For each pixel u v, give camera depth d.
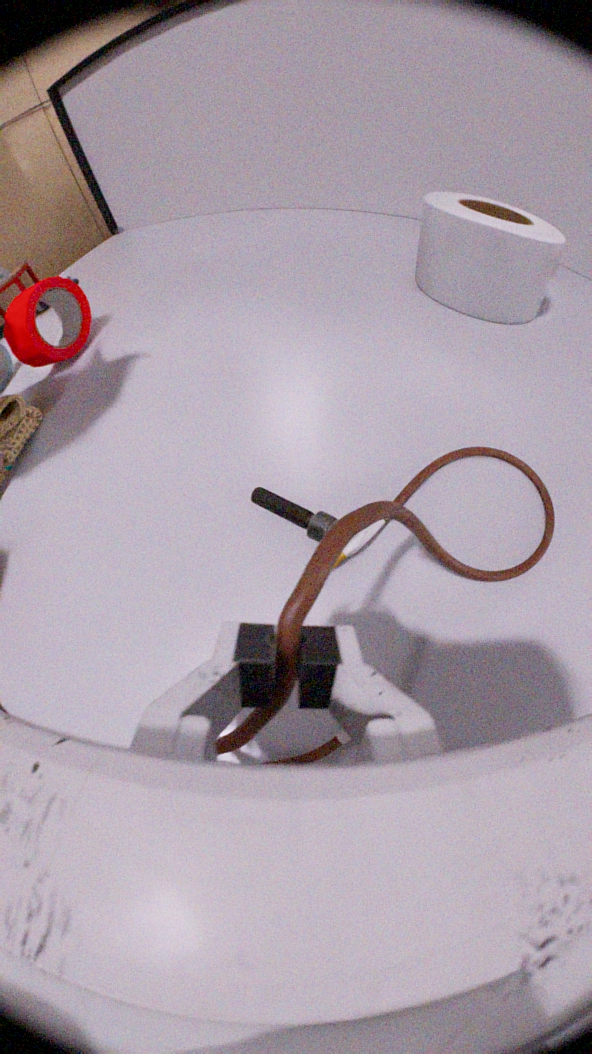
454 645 0.172
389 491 0.209
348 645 0.080
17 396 0.246
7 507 0.248
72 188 1.372
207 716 0.064
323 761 0.158
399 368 0.247
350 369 0.251
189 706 0.057
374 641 0.179
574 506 0.191
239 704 0.077
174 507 0.222
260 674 0.074
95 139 0.270
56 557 0.220
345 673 0.071
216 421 0.245
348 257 0.331
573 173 0.167
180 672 0.182
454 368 0.243
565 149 0.137
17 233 1.270
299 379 0.252
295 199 0.425
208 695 0.063
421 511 0.202
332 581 0.193
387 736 0.054
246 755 0.163
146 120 0.246
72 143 0.255
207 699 0.063
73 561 0.217
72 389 0.294
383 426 0.227
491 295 0.236
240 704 0.078
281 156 0.336
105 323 0.341
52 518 0.234
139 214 0.515
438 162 0.268
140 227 0.552
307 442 0.228
